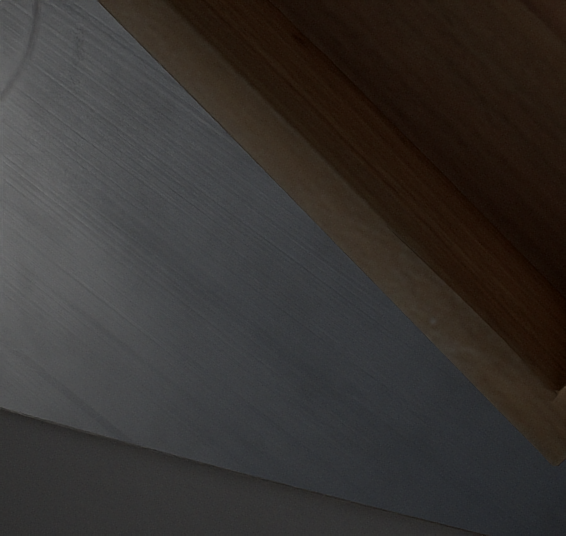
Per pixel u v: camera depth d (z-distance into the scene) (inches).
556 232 10.28
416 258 9.04
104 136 12.15
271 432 12.18
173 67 9.43
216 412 12.36
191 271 12.11
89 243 12.48
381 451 11.78
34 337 12.99
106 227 12.37
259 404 12.16
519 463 11.28
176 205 12.02
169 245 12.14
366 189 9.25
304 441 12.06
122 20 9.50
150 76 11.82
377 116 10.46
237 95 9.28
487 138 10.32
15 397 13.27
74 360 12.86
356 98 10.43
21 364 13.14
